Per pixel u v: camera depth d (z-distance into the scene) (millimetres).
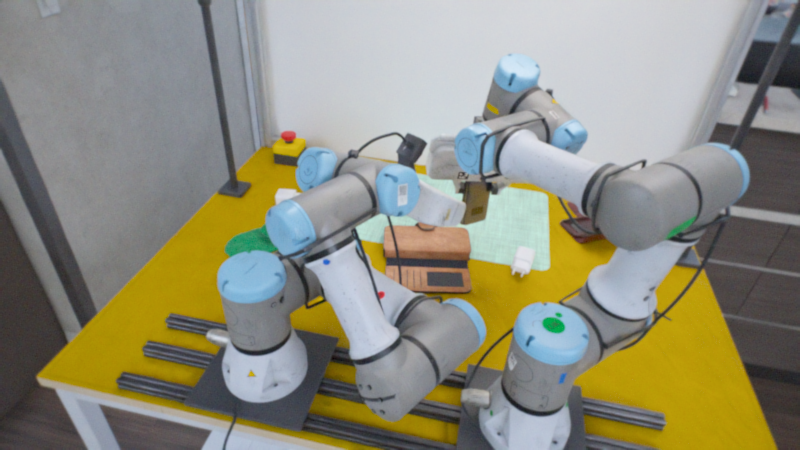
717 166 531
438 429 777
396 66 1296
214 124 2429
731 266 1707
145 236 2064
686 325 981
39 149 1514
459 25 1208
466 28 1209
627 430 792
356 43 1285
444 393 830
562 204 741
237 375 755
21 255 1664
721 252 1686
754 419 819
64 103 1573
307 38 1304
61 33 1521
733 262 1697
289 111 1433
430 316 651
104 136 1757
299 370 788
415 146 769
